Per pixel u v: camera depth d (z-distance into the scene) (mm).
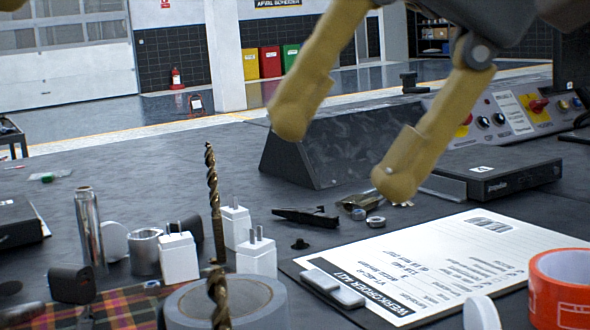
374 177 362
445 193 959
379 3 321
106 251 793
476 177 903
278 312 530
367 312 603
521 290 624
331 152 1104
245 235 809
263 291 580
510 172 919
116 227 797
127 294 694
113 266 788
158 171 1305
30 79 12533
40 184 1282
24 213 919
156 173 1288
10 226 870
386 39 16678
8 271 799
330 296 635
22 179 1345
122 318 635
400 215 891
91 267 683
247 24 14763
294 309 630
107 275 757
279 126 327
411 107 1224
